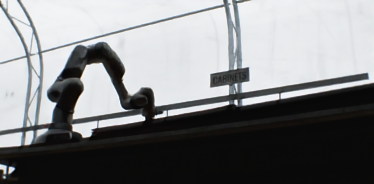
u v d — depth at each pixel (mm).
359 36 6235
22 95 9071
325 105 1879
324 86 5964
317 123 1745
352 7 6386
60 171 2556
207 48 7337
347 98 1741
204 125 2014
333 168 2208
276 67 6695
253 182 2392
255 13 7056
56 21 8660
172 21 7693
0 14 9026
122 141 2135
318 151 1928
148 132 2104
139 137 2096
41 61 8897
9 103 9193
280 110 1947
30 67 8630
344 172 2178
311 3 6673
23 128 8289
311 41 6553
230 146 2086
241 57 6961
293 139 1962
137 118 7594
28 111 8443
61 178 2539
